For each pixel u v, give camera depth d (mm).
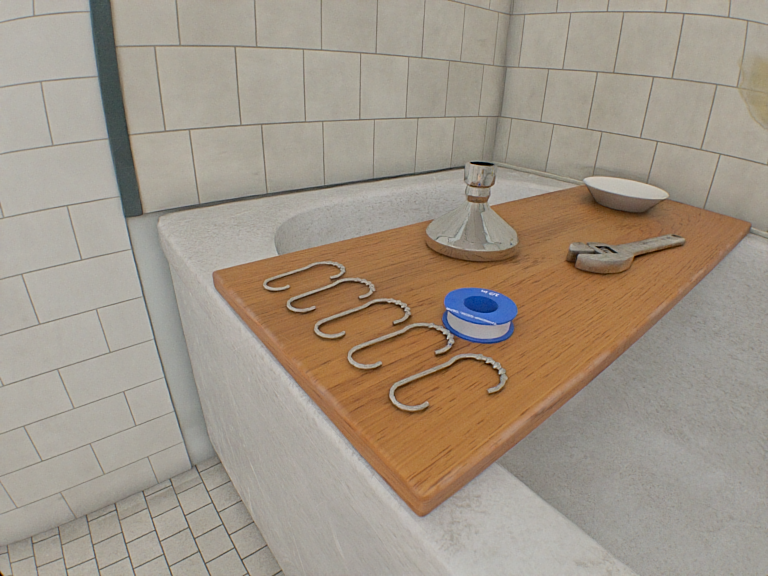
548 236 478
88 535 617
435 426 209
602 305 331
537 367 256
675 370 683
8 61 387
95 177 497
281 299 321
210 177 593
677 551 511
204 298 391
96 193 505
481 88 874
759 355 577
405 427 208
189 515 676
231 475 660
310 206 622
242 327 318
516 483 201
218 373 498
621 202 576
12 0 358
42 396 544
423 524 179
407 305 315
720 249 470
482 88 875
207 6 502
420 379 242
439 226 422
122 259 556
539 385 240
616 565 161
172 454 724
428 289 346
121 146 498
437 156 867
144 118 509
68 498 619
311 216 617
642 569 493
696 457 645
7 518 554
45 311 512
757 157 575
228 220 543
